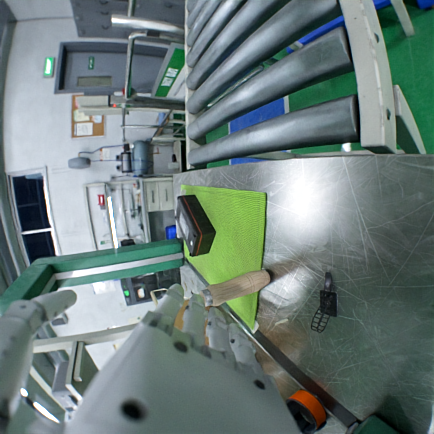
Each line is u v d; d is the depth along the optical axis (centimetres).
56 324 237.3
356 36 9.0
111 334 60.4
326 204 15.6
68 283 48.6
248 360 8.7
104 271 53.4
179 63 81.9
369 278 12.1
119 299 298.9
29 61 150.2
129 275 58.0
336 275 15.1
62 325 253.7
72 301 8.1
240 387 5.2
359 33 8.6
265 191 23.3
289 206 19.9
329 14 10.7
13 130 169.4
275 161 20.8
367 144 11.6
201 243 37.6
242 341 10.9
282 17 13.8
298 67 14.9
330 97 73.0
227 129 165.7
